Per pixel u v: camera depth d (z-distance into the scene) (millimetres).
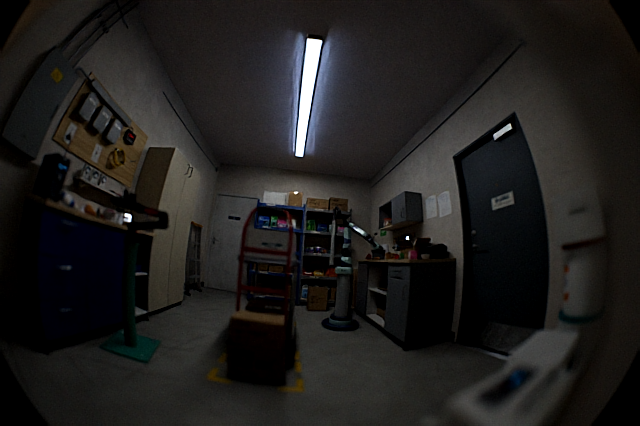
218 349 1241
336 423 587
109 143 1118
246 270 3770
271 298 3247
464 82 1657
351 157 3743
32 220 294
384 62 1685
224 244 3837
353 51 1609
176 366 808
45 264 321
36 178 383
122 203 982
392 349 1511
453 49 1313
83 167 834
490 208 1459
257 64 1800
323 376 1080
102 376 337
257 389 833
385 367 1181
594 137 53
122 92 1121
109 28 581
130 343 754
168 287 1784
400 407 669
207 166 3584
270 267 3479
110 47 730
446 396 661
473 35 1076
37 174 389
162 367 730
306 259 4005
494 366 780
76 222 606
